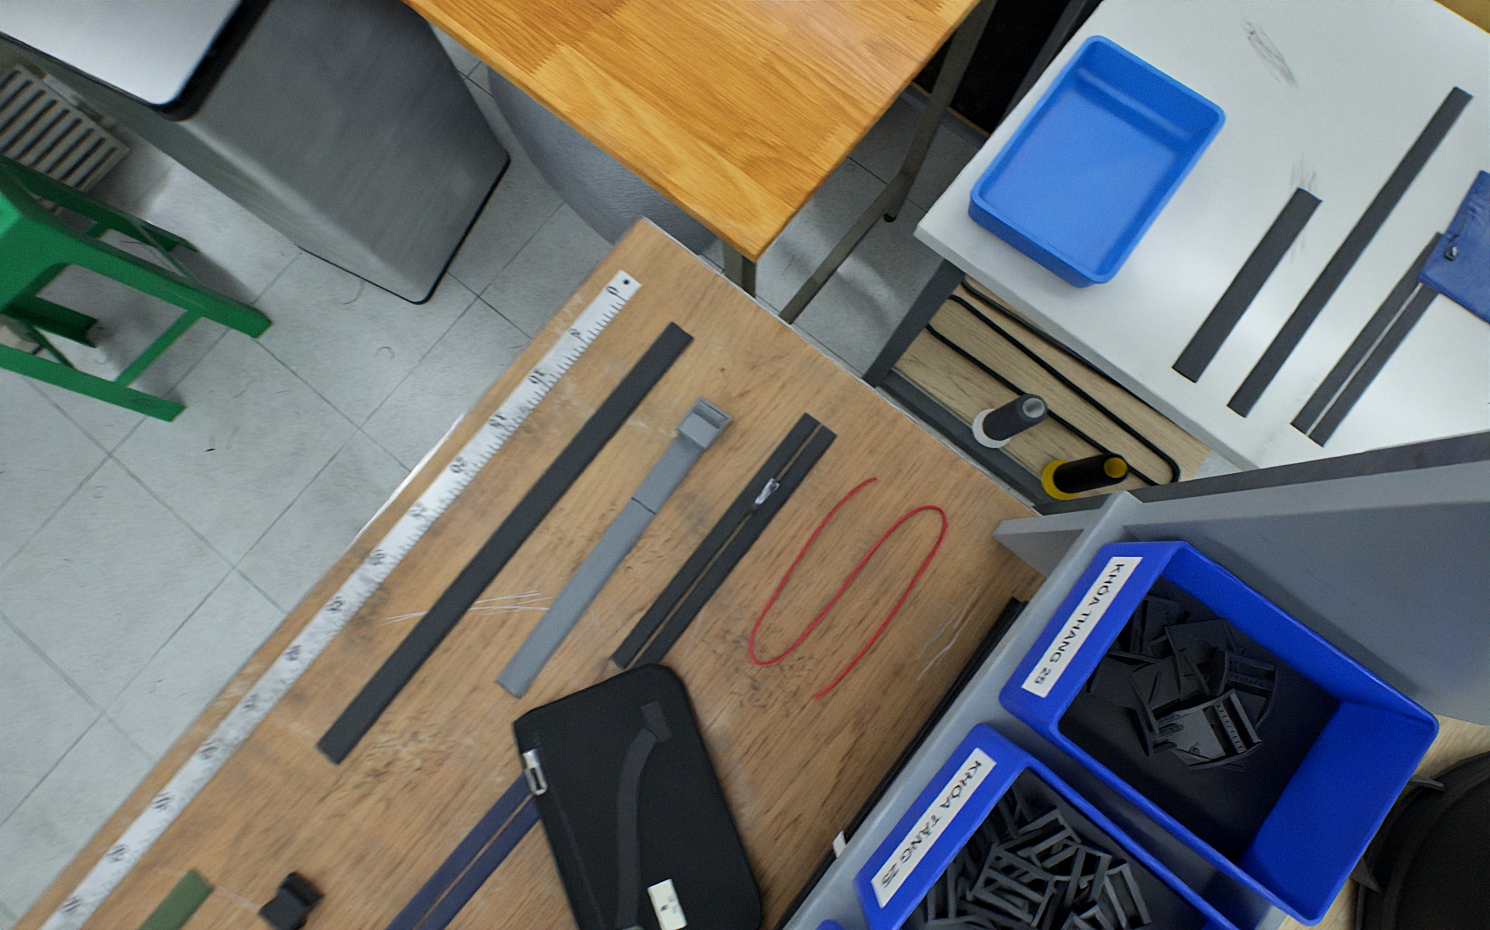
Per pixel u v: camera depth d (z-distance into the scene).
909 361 1.020
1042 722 0.260
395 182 1.132
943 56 1.186
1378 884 0.428
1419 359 0.537
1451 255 0.540
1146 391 0.544
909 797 0.303
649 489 0.494
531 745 0.462
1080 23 1.246
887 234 1.367
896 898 0.256
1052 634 0.298
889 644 0.477
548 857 0.462
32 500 1.331
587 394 0.508
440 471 0.503
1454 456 0.275
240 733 0.478
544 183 1.401
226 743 0.477
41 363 1.080
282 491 1.321
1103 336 0.546
